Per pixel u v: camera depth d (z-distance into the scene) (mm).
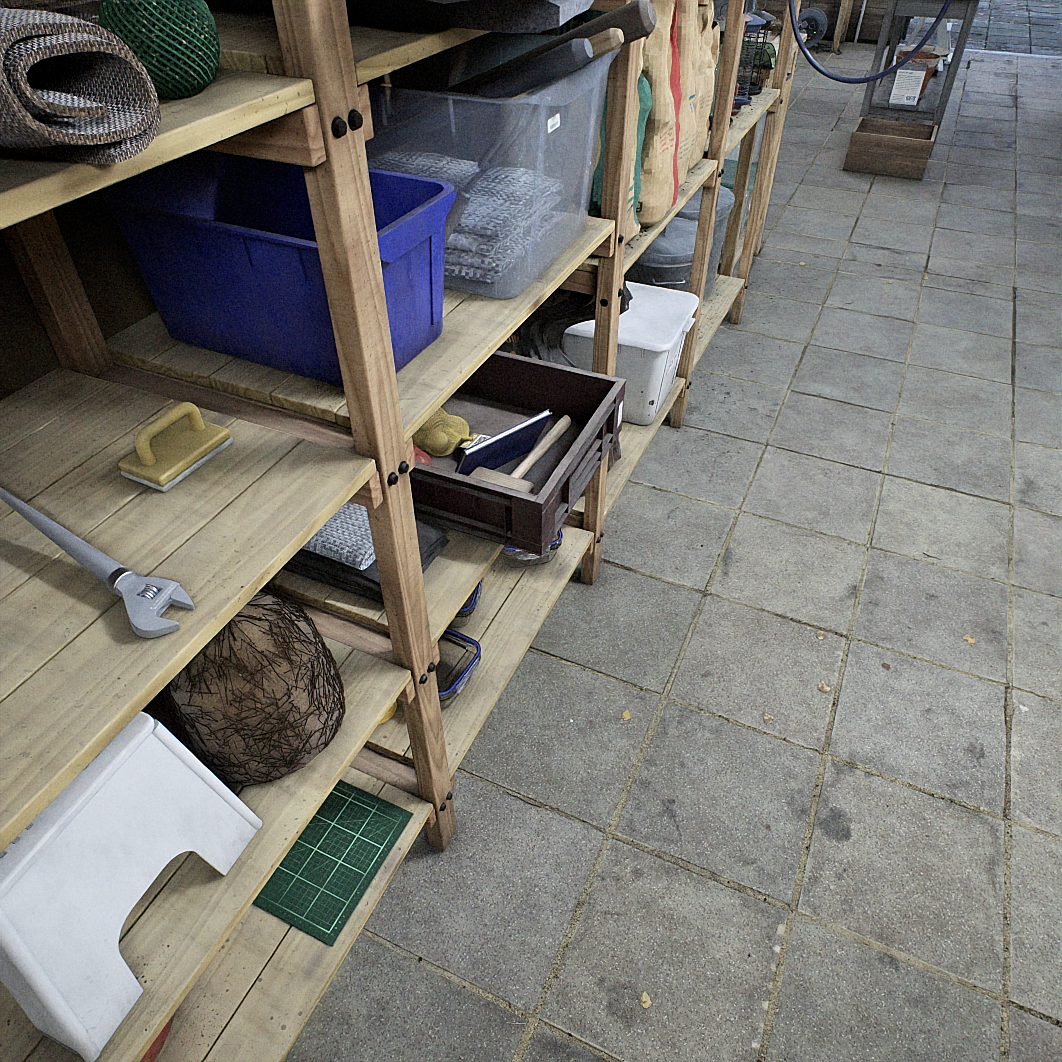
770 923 1421
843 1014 1313
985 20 7731
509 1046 1280
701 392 2738
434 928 1416
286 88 614
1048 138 4891
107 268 1151
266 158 679
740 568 2095
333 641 1182
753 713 1755
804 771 1649
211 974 1186
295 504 829
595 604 2000
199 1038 1124
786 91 3145
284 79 633
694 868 1497
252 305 966
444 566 1300
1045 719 1741
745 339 3016
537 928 1416
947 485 2353
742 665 1854
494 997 1334
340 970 1366
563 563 1839
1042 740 1701
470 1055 1271
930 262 3532
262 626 943
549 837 1542
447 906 1445
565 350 2181
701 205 2109
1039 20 7719
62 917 722
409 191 1016
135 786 777
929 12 4222
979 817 1570
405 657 1134
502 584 1789
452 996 1335
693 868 1496
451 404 1635
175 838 836
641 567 2099
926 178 4357
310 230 1119
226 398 1016
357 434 881
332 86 652
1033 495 2317
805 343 2992
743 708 1765
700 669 1846
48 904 707
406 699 1165
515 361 1557
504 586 1784
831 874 1488
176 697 939
